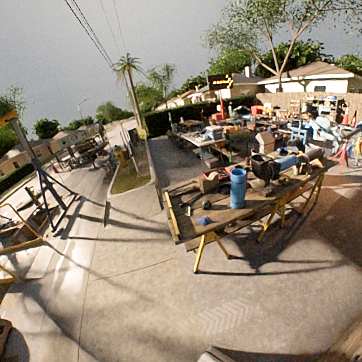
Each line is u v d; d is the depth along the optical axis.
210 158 3.348
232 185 1.024
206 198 1.316
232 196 1.078
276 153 1.748
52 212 3.068
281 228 1.610
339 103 4.322
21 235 2.495
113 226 2.321
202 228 1.017
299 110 6.331
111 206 2.713
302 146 1.710
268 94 8.381
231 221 1.037
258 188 1.207
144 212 2.494
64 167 7.371
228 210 1.120
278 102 7.885
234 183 0.995
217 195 1.320
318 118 1.642
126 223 2.346
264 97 8.844
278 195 1.121
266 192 1.132
